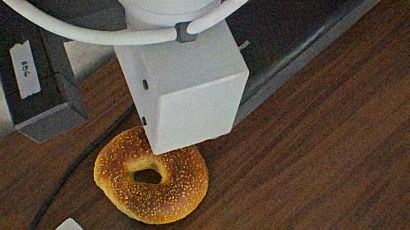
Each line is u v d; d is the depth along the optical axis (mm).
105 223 599
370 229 604
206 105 366
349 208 613
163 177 601
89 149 624
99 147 632
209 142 639
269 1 640
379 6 720
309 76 676
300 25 630
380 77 679
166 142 392
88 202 607
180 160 597
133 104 648
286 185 621
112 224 598
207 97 357
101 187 606
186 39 340
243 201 613
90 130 640
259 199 614
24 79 314
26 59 317
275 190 619
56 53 322
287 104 661
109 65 674
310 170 629
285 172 627
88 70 694
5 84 316
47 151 629
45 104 307
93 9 336
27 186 612
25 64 316
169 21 334
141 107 398
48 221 598
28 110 308
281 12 635
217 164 629
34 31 322
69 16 331
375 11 716
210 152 634
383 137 648
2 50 323
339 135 647
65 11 332
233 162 630
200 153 633
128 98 658
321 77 676
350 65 684
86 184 615
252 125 649
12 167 620
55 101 306
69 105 307
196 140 407
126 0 333
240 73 349
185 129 385
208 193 615
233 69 350
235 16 630
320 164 632
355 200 617
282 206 612
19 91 312
